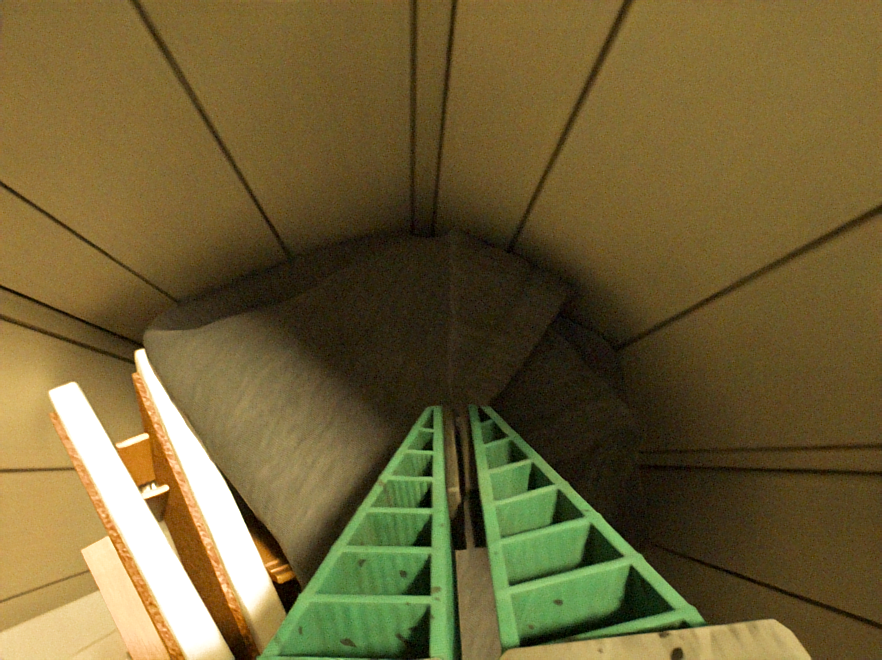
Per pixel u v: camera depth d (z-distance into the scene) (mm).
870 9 59
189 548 195
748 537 160
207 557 161
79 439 173
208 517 158
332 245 190
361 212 178
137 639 197
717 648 52
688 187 97
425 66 120
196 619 141
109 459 169
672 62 81
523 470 97
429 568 77
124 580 208
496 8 98
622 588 70
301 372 161
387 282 167
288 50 104
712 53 75
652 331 147
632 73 88
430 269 162
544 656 54
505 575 70
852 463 125
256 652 147
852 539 123
